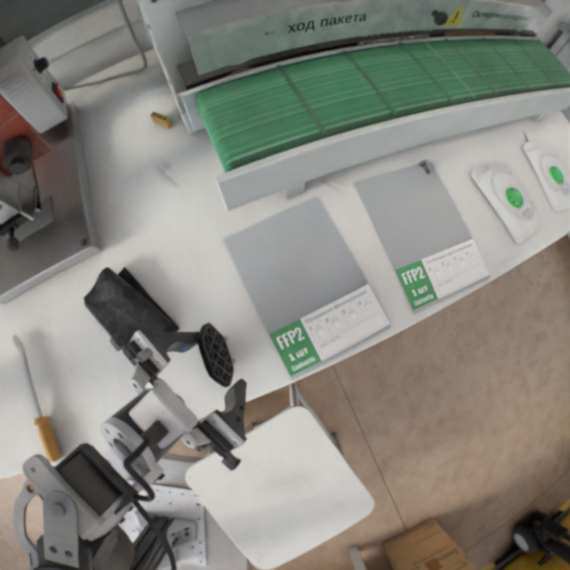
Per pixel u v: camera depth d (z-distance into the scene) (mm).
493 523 1023
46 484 137
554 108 448
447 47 383
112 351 384
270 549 530
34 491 139
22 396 365
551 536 760
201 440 258
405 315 399
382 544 1023
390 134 363
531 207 432
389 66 365
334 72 359
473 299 1265
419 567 790
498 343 1220
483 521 1029
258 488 564
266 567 518
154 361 271
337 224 426
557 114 501
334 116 340
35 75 319
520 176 454
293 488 565
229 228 424
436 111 352
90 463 167
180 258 414
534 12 339
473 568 657
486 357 1207
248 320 396
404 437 1136
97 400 369
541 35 824
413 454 1118
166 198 434
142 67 481
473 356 1209
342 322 393
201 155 451
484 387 1177
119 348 264
